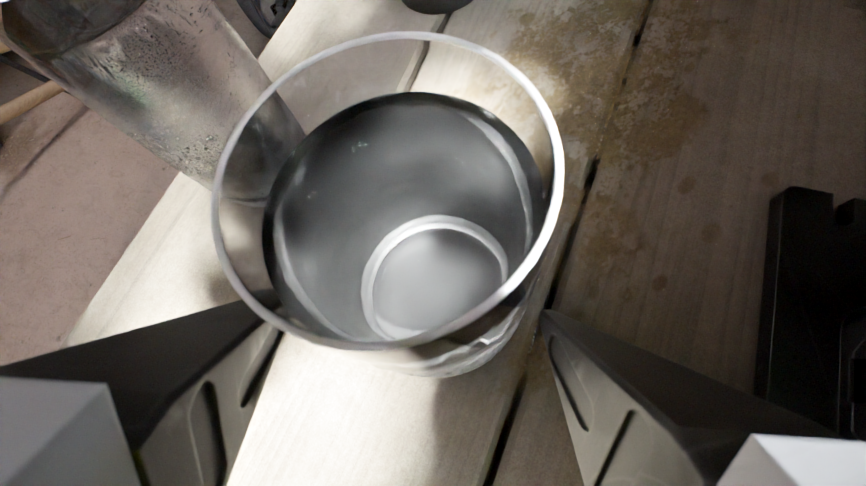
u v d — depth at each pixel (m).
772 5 0.228
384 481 0.172
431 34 0.073
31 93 1.086
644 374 0.069
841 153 0.191
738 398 0.063
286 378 0.195
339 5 0.288
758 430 0.054
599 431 0.070
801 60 0.213
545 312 0.103
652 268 0.186
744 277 0.178
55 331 1.248
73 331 0.223
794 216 0.174
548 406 0.171
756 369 0.162
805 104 0.203
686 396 0.062
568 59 0.238
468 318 0.053
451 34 0.261
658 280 0.182
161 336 0.065
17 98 1.064
